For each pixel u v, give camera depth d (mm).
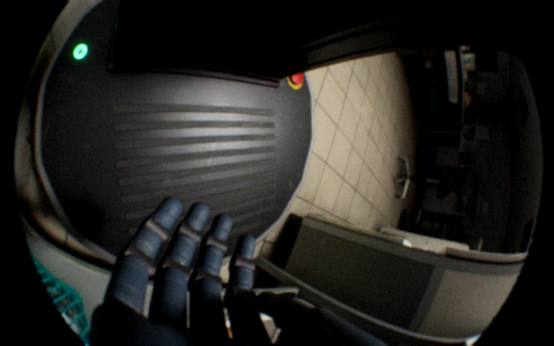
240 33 163
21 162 139
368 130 1264
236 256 101
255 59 233
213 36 163
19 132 96
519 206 1645
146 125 211
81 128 155
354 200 1191
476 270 281
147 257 58
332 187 984
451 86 1763
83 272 163
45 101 106
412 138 2538
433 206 3414
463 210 2995
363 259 518
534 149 997
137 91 199
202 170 270
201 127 264
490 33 72
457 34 110
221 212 296
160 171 230
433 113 4542
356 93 1108
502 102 2594
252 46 194
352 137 1097
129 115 196
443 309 298
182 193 253
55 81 113
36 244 92
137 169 209
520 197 1667
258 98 328
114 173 189
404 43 166
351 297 484
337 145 984
